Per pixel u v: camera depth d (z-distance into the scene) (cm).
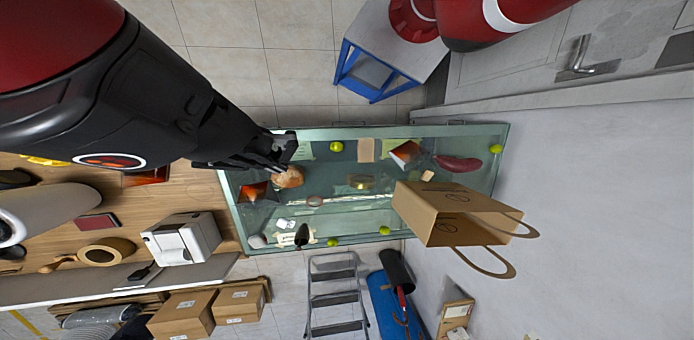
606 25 54.2
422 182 70.8
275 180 58.8
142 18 111.2
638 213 44.9
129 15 9.1
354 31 62.1
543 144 63.1
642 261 45.1
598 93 48.4
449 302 101.7
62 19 6.9
